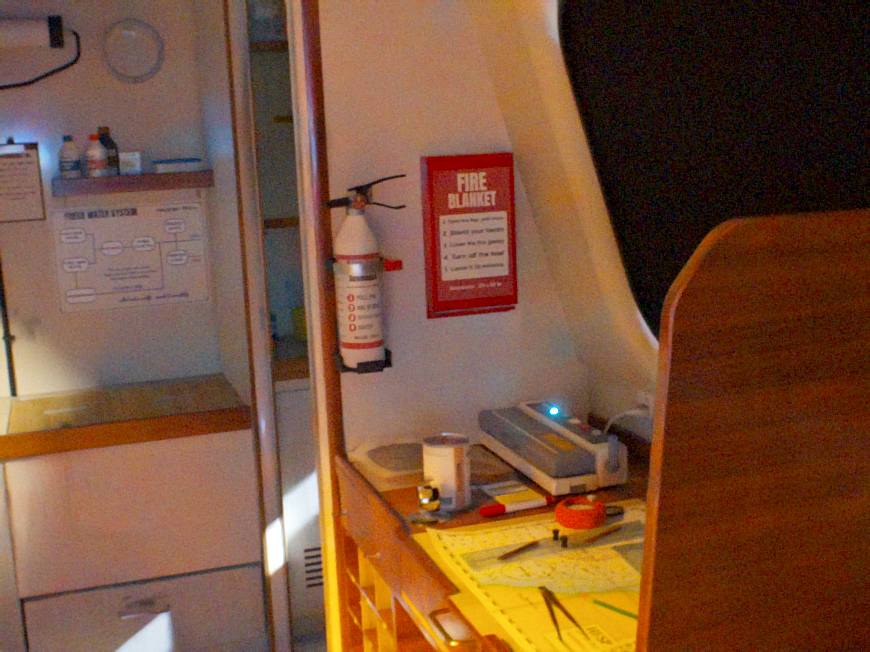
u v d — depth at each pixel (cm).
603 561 162.2
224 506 317.5
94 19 334.6
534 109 200.1
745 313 101.0
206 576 317.3
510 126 213.7
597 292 206.0
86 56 335.6
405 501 191.4
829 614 109.7
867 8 117.9
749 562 105.6
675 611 103.9
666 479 101.3
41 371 346.3
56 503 302.8
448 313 213.8
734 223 99.4
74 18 332.8
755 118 145.1
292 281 365.6
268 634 325.9
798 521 106.6
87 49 335.3
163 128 345.9
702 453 102.0
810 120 134.6
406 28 207.0
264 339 308.3
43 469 300.3
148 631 314.6
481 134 214.8
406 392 218.6
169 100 345.1
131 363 354.4
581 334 221.6
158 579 314.5
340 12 202.8
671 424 100.5
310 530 333.2
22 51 329.8
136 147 344.3
